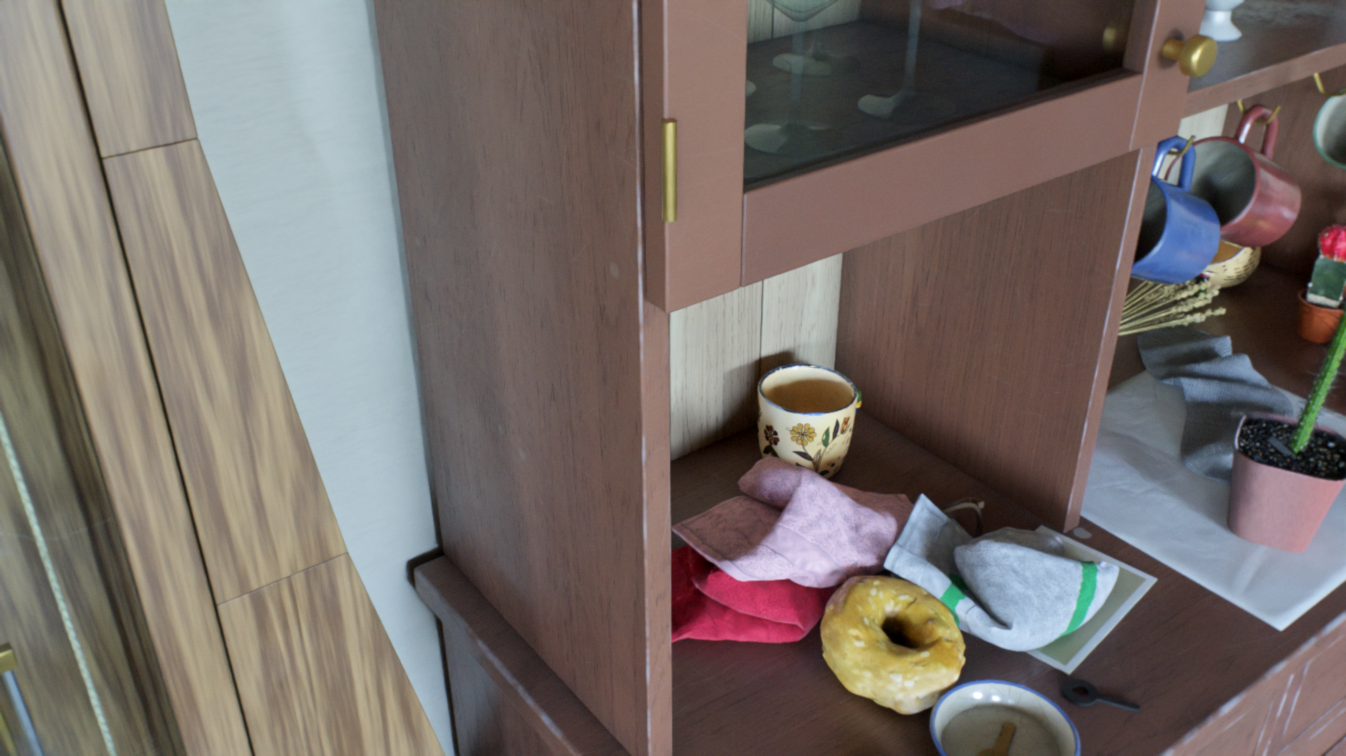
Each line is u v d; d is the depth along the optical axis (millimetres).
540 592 890
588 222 665
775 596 942
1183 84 838
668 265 620
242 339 574
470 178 767
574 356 728
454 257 826
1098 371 976
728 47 585
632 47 580
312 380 911
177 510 586
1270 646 941
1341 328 958
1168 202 930
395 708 733
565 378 747
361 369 933
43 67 472
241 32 775
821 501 970
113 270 520
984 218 1020
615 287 664
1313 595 990
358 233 883
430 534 1042
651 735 815
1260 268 1507
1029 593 930
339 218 869
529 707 896
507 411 835
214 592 622
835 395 1147
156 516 580
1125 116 812
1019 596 923
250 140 808
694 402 1140
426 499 1024
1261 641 945
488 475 900
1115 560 1027
